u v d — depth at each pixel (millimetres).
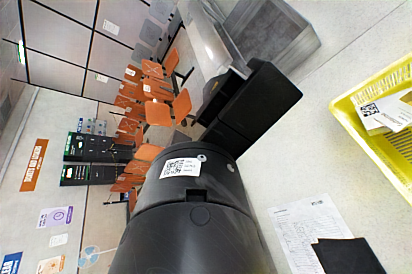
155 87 2537
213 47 449
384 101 333
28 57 3591
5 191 3470
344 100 395
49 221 3634
